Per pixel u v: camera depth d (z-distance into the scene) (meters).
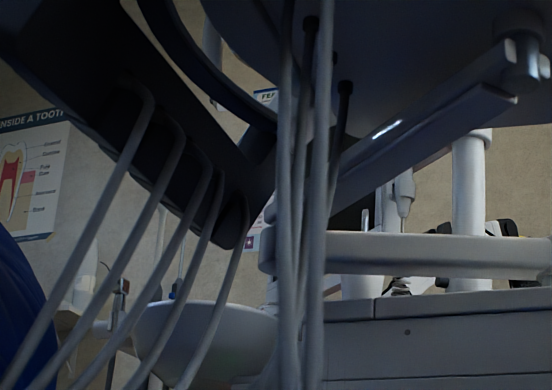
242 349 1.290
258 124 1.093
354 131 1.079
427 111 0.913
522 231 2.760
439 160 2.930
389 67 0.942
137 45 0.824
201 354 0.859
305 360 0.511
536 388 1.080
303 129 0.774
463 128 0.919
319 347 0.516
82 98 0.797
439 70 0.942
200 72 0.984
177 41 0.927
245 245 3.070
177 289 1.520
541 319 1.104
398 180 1.378
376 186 1.061
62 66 0.759
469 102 0.869
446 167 2.914
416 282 2.161
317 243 0.555
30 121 3.620
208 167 0.925
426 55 0.917
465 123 0.909
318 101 0.617
